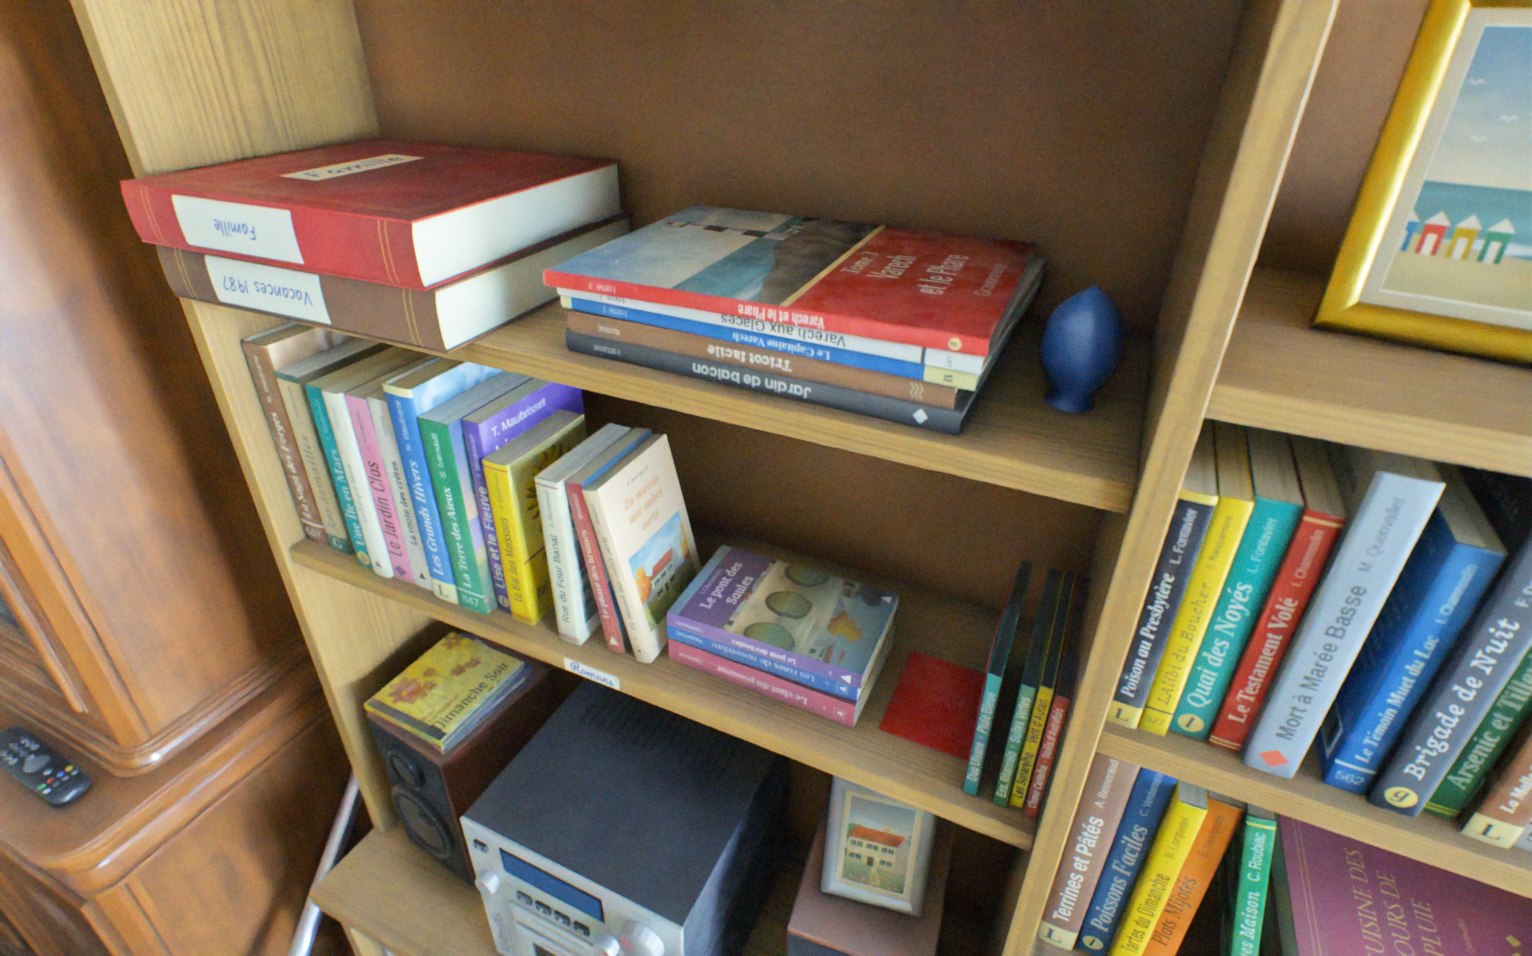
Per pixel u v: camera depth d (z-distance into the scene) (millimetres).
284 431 796
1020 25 555
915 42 589
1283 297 498
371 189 603
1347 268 430
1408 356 415
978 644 741
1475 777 435
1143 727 505
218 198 584
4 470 857
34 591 918
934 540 780
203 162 697
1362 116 498
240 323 758
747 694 685
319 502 828
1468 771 435
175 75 663
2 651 1083
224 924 1197
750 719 661
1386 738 443
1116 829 568
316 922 1221
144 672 1040
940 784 608
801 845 1089
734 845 831
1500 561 379
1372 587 404
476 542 730
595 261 547
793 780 1046
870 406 484
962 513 753
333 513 826
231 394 766
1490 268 402
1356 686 458
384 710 937
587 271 527
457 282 562
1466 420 351
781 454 813
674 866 788
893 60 601
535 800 852
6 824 989
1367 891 599
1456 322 412
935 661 719
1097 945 627
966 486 738
